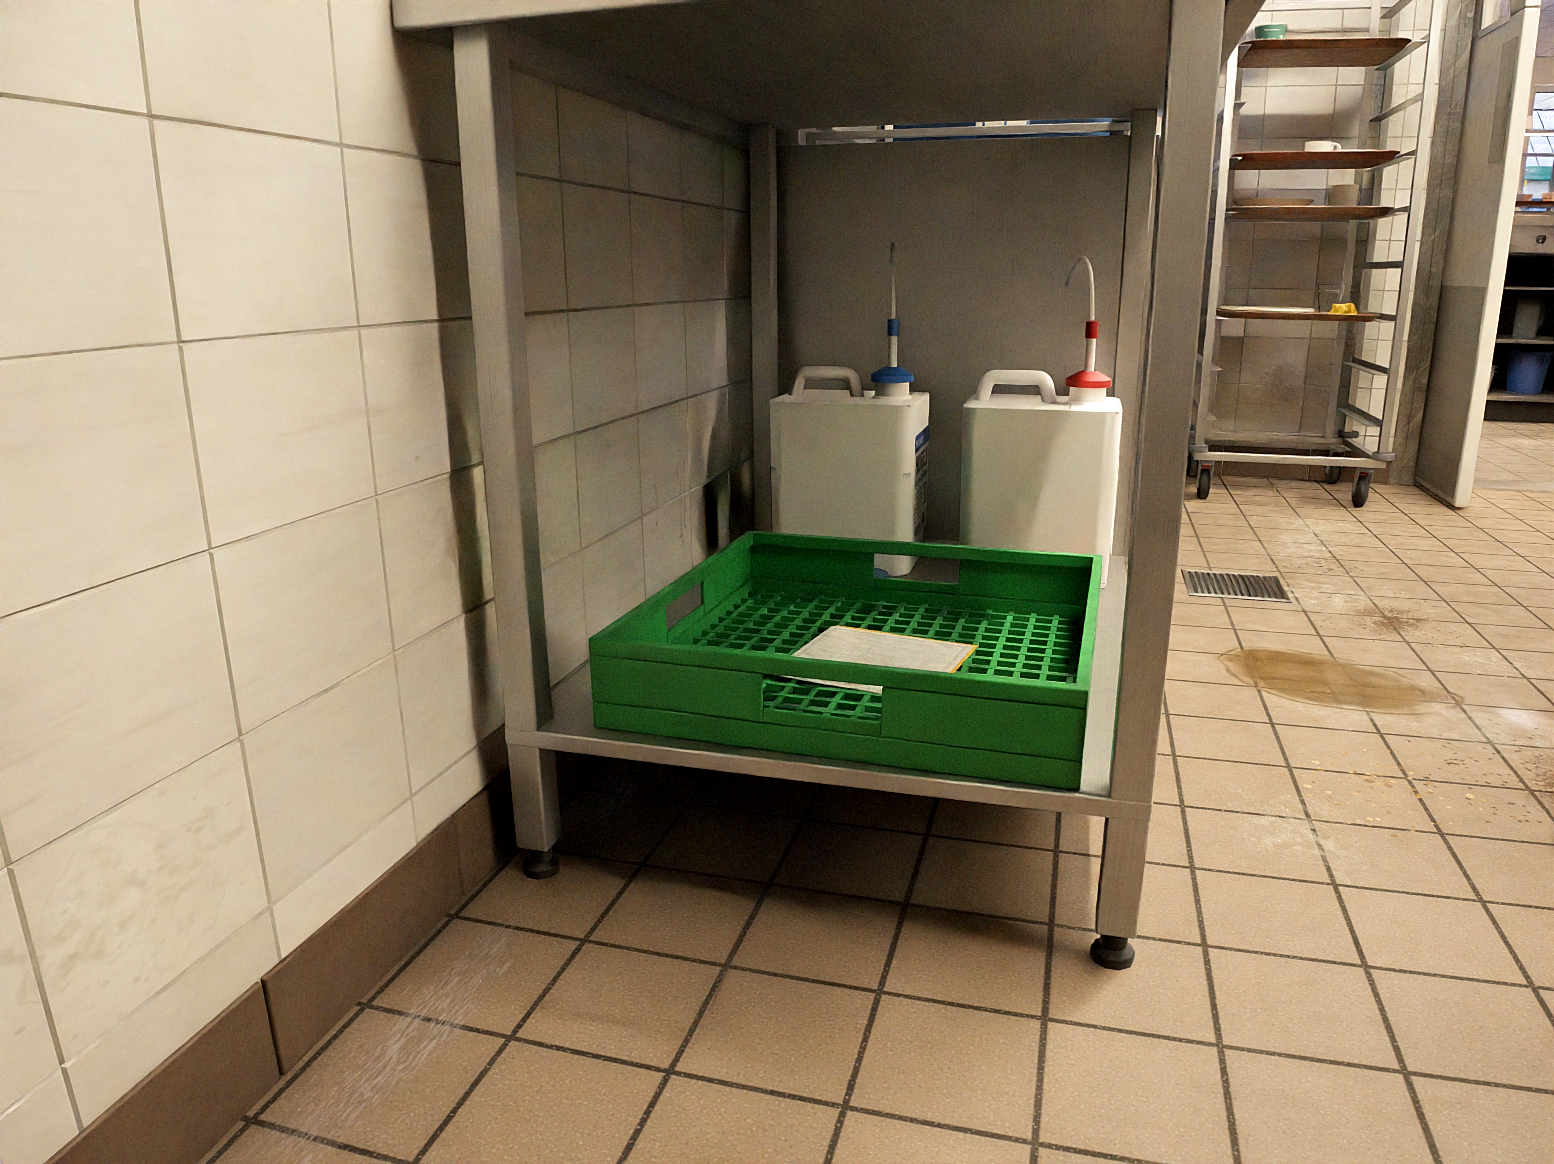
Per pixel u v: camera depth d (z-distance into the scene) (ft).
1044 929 3.502
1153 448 2.841
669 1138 2.649
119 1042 2.327
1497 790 4.372
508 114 3.177
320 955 2.961
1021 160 5.714
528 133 3.795
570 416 4.286
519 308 3.334
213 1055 2.577
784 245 6.193
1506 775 4.502
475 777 3.770
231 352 2.531
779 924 3.549
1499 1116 2.640
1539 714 5.127
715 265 5.810
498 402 3.345
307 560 2.850
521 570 3.489
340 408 2.935
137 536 2.305
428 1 2.942
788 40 3.696
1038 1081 2.828
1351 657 5.945
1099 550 5.135
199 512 2.473
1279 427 11.081
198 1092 2.533
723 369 6.065
